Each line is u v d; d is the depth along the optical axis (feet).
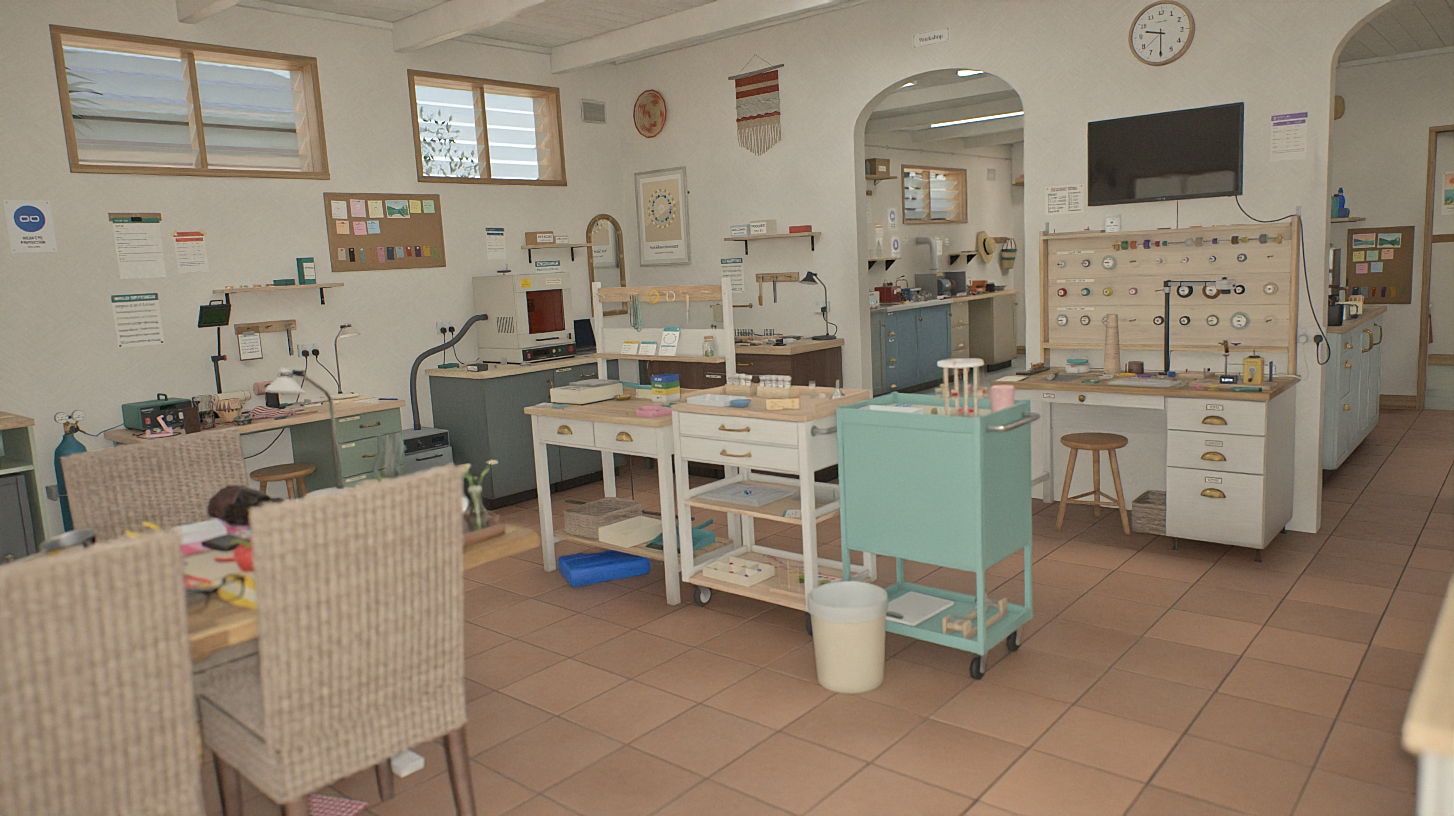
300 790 6.840
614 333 15.633
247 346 17.128
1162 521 15.348
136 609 5.750
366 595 6.881
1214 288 15.303
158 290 16.125
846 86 19.425
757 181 21.218
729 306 13.924
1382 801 7.996
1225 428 13.811
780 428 11.712
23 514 13.630
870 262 32.272
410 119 19.461
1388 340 24.769
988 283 36.218
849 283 20.039
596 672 11.337
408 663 7.322
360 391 18.942
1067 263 16.951
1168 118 15.437
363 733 7.177
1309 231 14.575
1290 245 14.697
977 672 10.524
